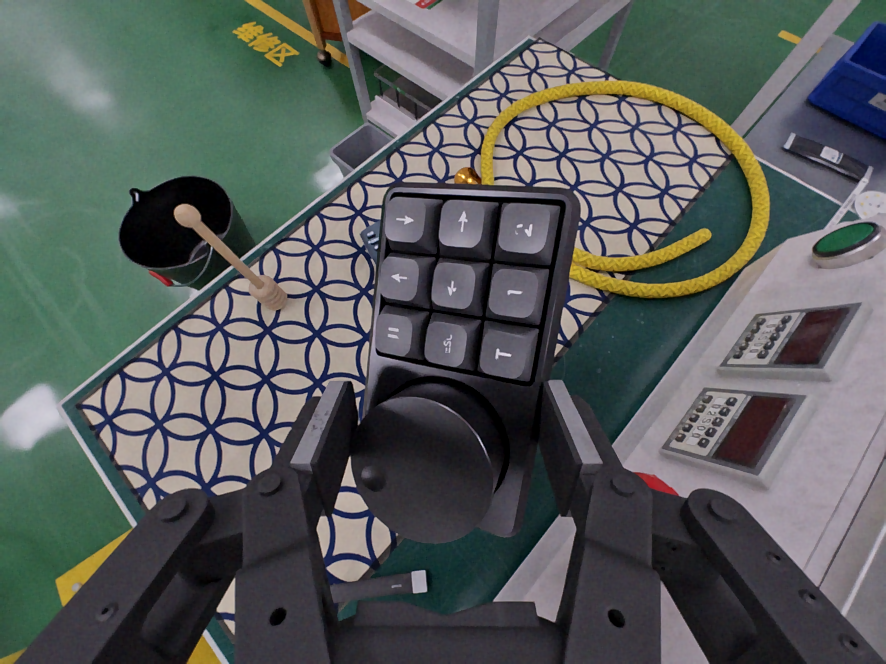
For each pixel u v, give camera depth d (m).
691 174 0.324
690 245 0.287
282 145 1.373
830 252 0.192
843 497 0.119
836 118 1.057
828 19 0.663
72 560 0.898
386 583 0.215
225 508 0.078
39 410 1.038
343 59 1.538
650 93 0.350
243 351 0.278
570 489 0.089
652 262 0.283
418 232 0.110
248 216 1.259
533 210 0.098
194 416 0.261
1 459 0.991
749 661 0.059
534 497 0.236
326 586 0.073
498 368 0.107
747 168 0.316
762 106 0.824
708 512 0.071
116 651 0.055
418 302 0.116
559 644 0.053
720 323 0.234
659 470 0.178
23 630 0.848
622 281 0.276
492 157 0.328
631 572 0.057
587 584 0.055
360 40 0.798
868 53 1.072
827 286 0.189
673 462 0.176
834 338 0.157
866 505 0.115
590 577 0.056
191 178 1.038
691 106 0.340
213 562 0.075
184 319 0.289
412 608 0.059
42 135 1.440
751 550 0.064
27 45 1.658
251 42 1.602
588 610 0.052
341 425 0.105
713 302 0.281
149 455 0.252
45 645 0.053
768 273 0.232
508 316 0.104
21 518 0.936
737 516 0.069
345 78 1.495
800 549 0.116
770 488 0.136
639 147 0.337
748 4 1.593
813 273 0.203
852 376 0.145
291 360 0.274
